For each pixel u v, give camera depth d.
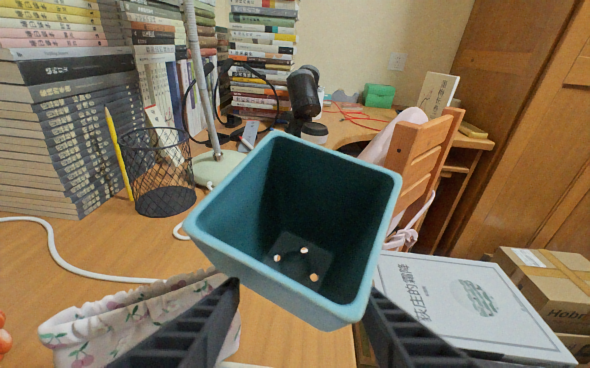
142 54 0.497
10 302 0.275
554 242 1.085
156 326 0.190
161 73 0.562
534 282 0.888
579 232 1.059
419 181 0.752
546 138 0.889
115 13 0.422
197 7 0.682
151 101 0.555
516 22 0.918
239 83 0.876
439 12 1.220
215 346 0.087
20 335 0.247
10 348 0.220
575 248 1.099
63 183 0.360
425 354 0.076
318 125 0.589
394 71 1.362
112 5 0.412
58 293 0.288
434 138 0.665
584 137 0.876
